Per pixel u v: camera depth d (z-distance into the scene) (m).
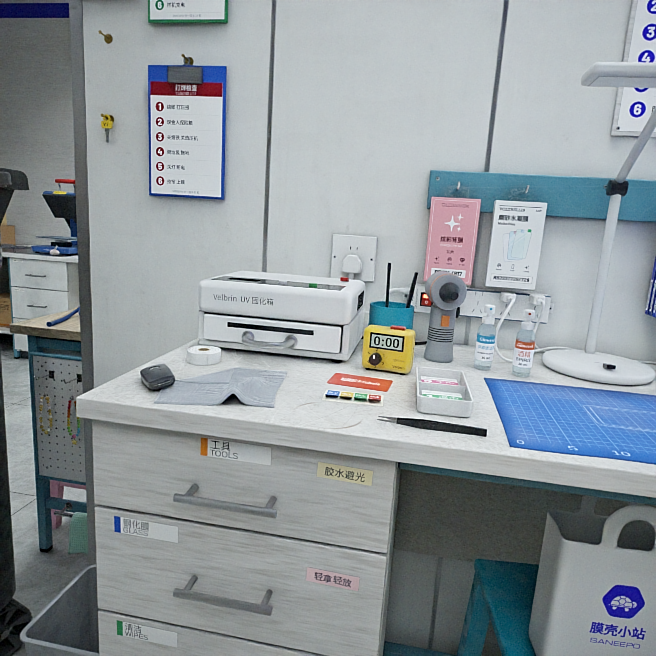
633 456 0.538
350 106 0.970
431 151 0.959
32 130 4.049
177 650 0.673
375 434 0.557
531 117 0.918
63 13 3.830
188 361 0.774
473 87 0.926
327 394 0.656
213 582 0.643
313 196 1.014
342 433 0.557
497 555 1.064
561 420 0.629
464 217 0.924
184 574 0.649
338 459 0.582
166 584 0.657
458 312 0.956
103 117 1.047
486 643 1.126
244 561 0.629
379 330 0.780
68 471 1.583
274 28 0.968
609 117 0.896
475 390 0.731
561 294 0.964
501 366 0.868
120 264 1.116
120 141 1.065
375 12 0.932
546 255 0.956
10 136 4.092
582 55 0.886
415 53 0.933
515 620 0.786
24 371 3.507
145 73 1.029
